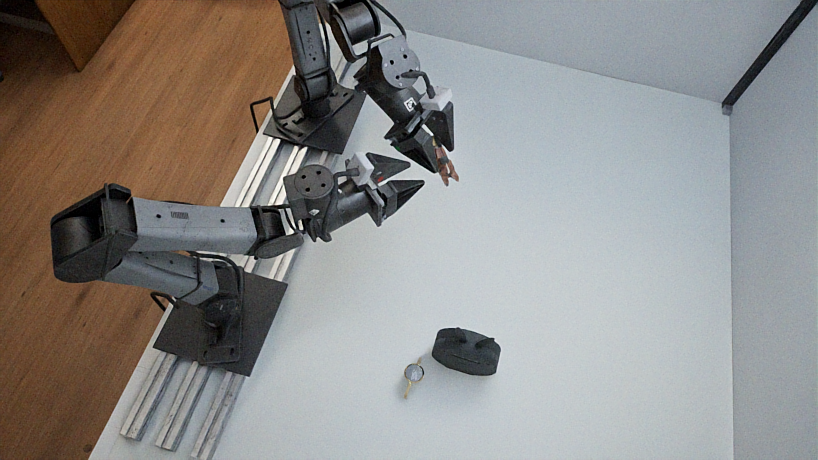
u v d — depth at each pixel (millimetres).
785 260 1035
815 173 1015
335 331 1114
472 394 1067
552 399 1069
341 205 885
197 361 1041
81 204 741
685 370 1108
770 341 1015
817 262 944
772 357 997
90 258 726
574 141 1375
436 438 1025
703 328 1153
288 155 1316
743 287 1154
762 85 1304
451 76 1461
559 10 1362
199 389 1027
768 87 1273
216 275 964
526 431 1038
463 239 1228
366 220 1240
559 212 1273
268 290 1111
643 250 1235
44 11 2075
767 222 1129
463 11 1439
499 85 1453
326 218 815
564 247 1230
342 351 1095
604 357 1114
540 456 1018
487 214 1262
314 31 1119
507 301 1162
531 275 1194
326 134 1305
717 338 1144
